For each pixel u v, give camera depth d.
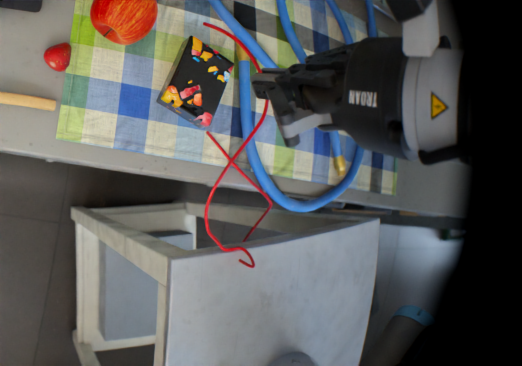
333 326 0.411
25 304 1.287
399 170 0.439
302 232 0.465
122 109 0.437
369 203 0.433
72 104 0.437
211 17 0.450
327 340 0.409
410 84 0.136
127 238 0.613
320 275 0.419
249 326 0.412
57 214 1.317
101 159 0.433
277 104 0.238
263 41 0.449
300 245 0.423
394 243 1.318
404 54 0.140
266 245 0.423
